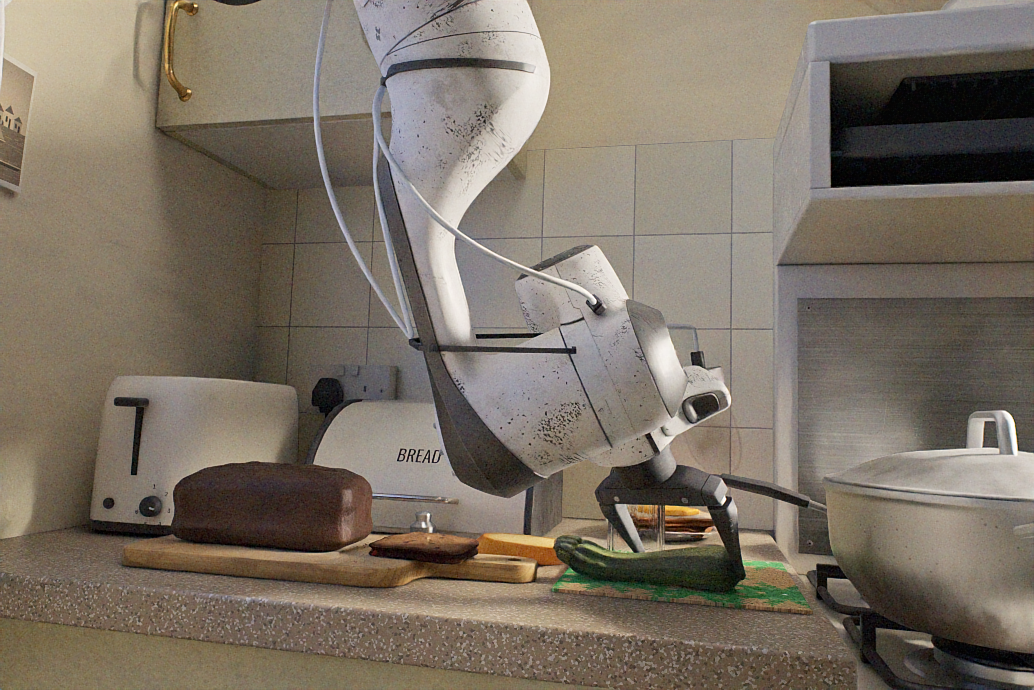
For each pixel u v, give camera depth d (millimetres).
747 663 522
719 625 578
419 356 1257
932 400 1027
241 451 945
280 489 731
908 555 581
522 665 558
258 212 1335
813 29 797
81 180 949
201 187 1180
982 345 1020
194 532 744
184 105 1062
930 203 775
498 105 471
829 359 1063
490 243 1248
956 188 748
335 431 1038
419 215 496
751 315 1140
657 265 1181
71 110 933
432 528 911
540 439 502
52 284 908
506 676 561
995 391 1011
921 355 1036
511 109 477
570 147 1240
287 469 757
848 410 1050
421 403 1126
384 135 1070
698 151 1184
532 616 586
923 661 661
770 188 1153
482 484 516
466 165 486
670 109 1208
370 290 1289
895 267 1056
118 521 876
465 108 470
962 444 1013
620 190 1207
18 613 663
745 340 1138
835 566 899
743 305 1144
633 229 1195
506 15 469
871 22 784
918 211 805
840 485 647
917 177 863
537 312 583
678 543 961
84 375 957
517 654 559
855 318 1061
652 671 536
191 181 1156
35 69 881
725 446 1129
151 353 1075
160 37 1086
